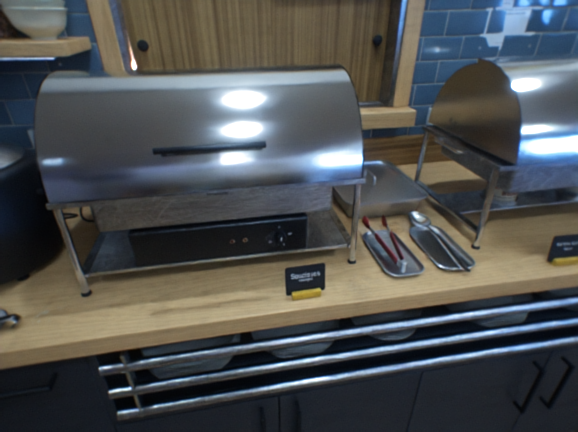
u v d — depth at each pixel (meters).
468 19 1.254
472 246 0.956
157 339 0.735
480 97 0.902
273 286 0.830
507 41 1.317
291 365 0.837
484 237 1.003
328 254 0.938
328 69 0.794
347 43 1.305
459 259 0.886
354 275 0.863
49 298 0.804
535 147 0.803
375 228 1.048
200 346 0.970
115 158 0.663
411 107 1.374
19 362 0.700
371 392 1.001
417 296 0.811
